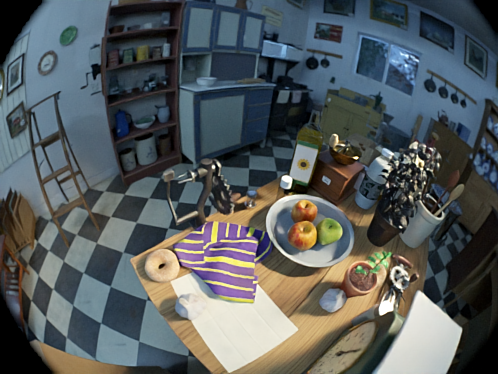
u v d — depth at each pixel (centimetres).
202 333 26.4
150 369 36.0
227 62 178.9
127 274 94.1
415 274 32.1
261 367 21.7
